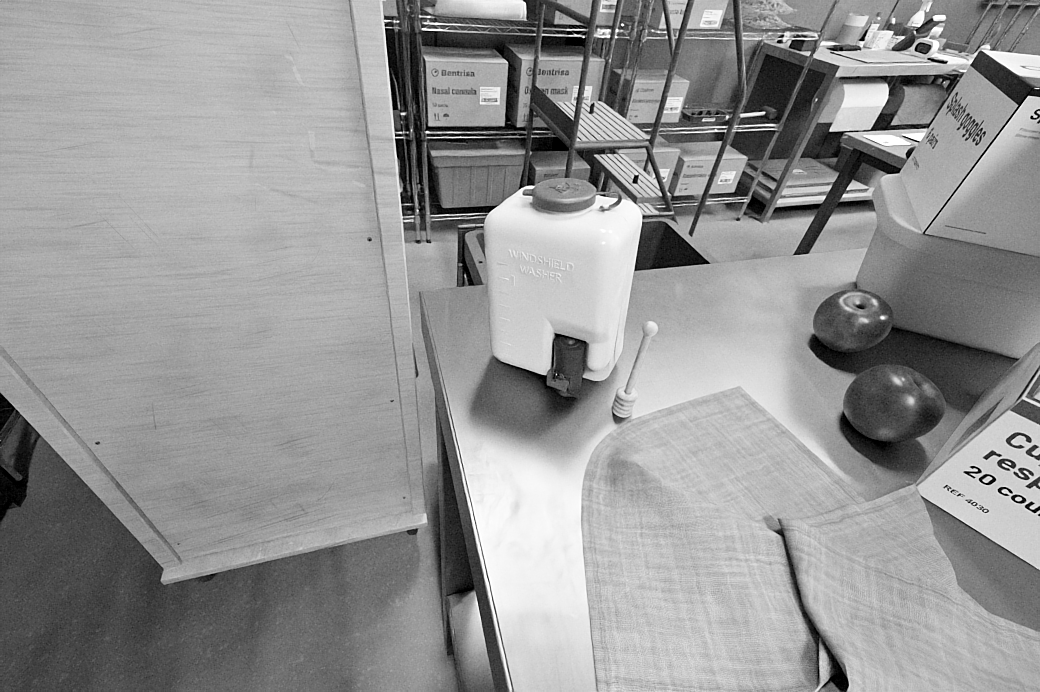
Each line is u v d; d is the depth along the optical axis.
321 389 0.943
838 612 0.337
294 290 0.787
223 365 0.849
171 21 0.542
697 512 0.373
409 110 2.302
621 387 0.459
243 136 0.628
